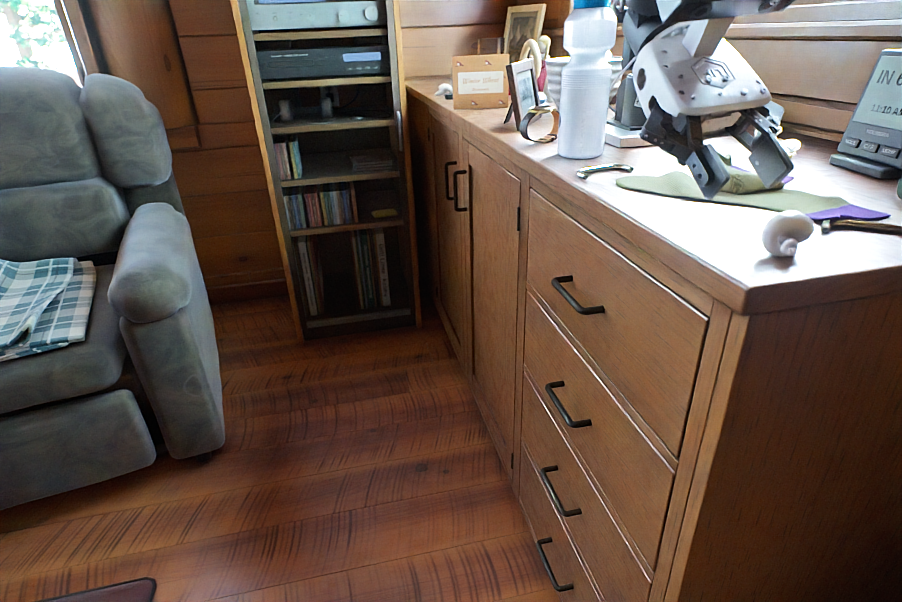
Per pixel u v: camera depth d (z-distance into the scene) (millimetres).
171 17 1963
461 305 1644
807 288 426
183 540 1312
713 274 451
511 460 1265
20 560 1283
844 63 818
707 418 516
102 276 1589
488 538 1280
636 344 627
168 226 1541
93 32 1945
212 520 1362
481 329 1451
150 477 1504
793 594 662
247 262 2412
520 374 1113
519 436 1184
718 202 603
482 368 1503
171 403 1377
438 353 2014
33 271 1521
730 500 549
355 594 1167
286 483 1462
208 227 2308
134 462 1390
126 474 1519
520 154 885
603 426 746
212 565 1246
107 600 1174
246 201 2292
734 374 469
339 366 1963
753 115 500
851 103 816
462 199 1438
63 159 1588
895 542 656
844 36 795
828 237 497
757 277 428
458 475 1462
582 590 917
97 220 1636
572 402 848
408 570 1213
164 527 1349
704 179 475
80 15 1872
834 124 865
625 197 635
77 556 1285
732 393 477
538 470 1078
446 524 1321
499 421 1385
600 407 748
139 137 1657
